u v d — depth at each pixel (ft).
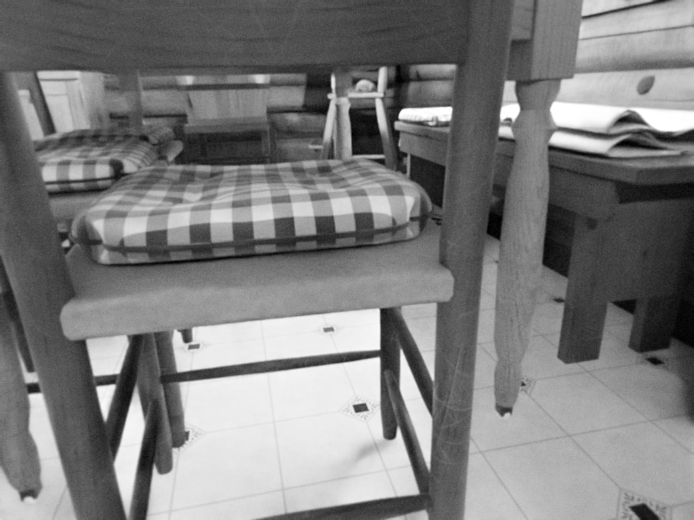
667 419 2.918
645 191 3.166
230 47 0.910
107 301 1.136
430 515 1.586
